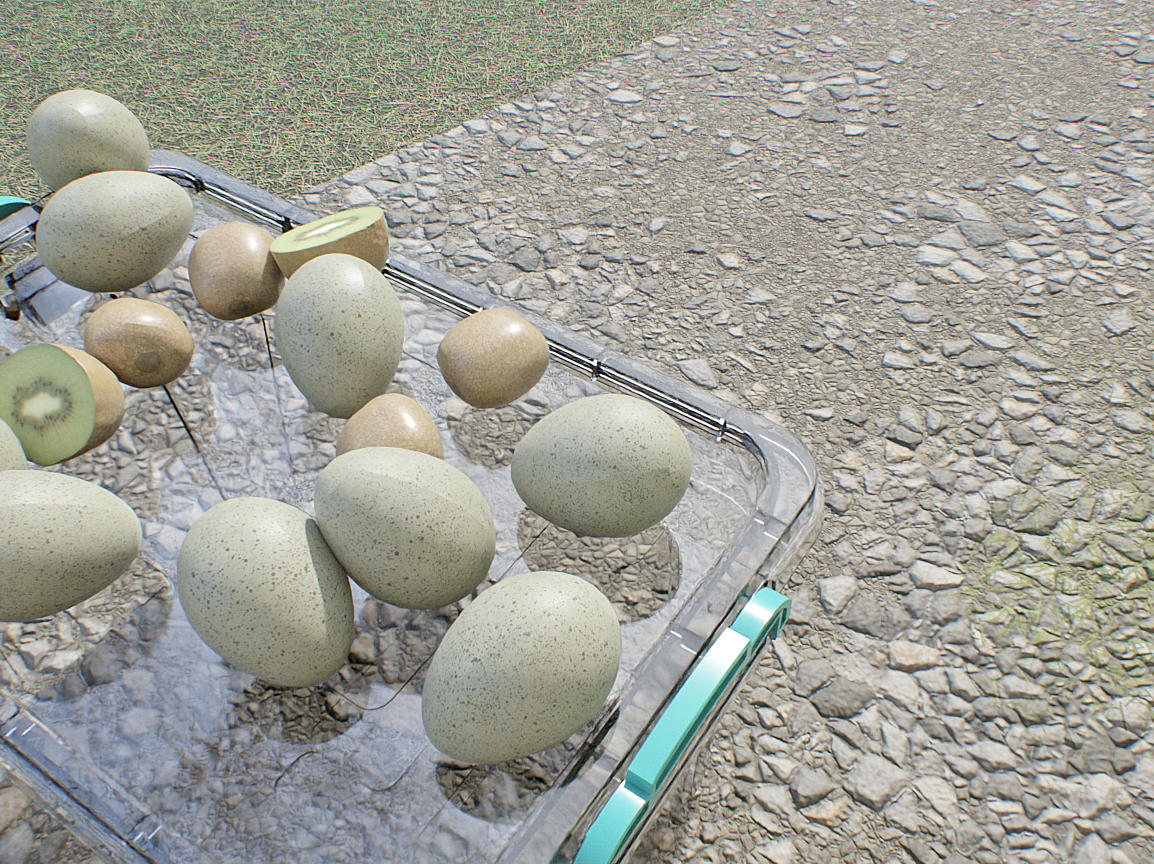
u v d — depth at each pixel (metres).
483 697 0.371
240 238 0.556
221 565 0.398
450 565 0.416
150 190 0.566
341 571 0.421
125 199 0.556
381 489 0.407
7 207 0.620
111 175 0.564
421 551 0.409
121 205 0.554
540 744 0.381
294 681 0.408
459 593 0.429
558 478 0.438
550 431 0.447
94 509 0.435
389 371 0.511
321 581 0.408
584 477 0.432
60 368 0.483
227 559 0.398
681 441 0.443
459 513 0.418
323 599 0.406
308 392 0.503
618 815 0.371
